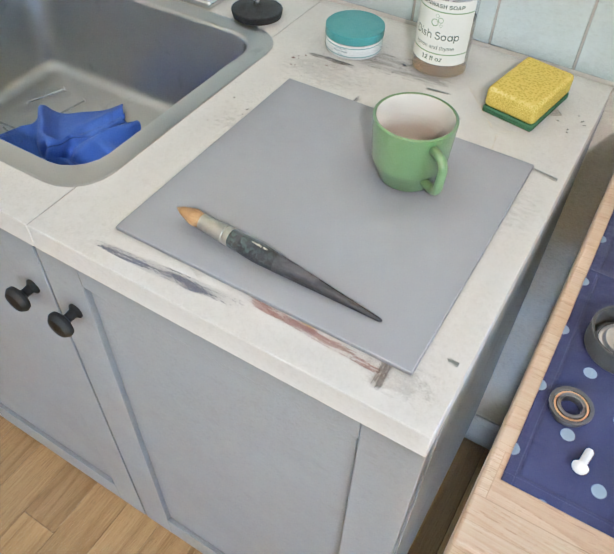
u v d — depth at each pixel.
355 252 0.572
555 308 0.570
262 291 0.540
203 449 0.816
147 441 0.922
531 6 0.774
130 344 0.719
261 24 0.848
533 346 1.149
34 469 1.359
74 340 0.786
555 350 0.536
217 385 0.665
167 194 0.618
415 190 0.622
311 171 0.646
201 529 1.084
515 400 0.505
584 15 0.748
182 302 0.536
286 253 0.570
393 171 0.600
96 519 1.292
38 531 1.273
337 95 0.738
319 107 0.721
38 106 0.996
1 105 0.993
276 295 0.537
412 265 0.564
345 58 0.798
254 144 0.673
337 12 0.818
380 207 0.613
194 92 0.740
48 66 1.050
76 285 0.673
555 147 0.691
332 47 0.799
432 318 0.525
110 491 1.332
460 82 0.772
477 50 0.824
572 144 0.695
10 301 0.720
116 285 0.572
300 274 0.537
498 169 0.655
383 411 0.472
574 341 0.543
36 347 0.917
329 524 0.752
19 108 0.991
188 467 0.898
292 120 0.703
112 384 0.816
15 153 0.659
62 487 1.335
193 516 1.056
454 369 0.498
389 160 0.594
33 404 1.149
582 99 0.755
